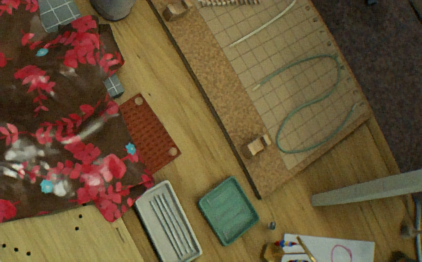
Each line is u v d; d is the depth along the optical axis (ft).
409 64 5.509
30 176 2.301
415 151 5.185
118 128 2.382
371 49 5.505
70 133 2.388
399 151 5.168
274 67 2.586
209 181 2.450
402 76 5.449
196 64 2.556
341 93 2.580
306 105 2.531
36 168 2.316
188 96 2.561
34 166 2.319
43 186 2.284
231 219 2.387
